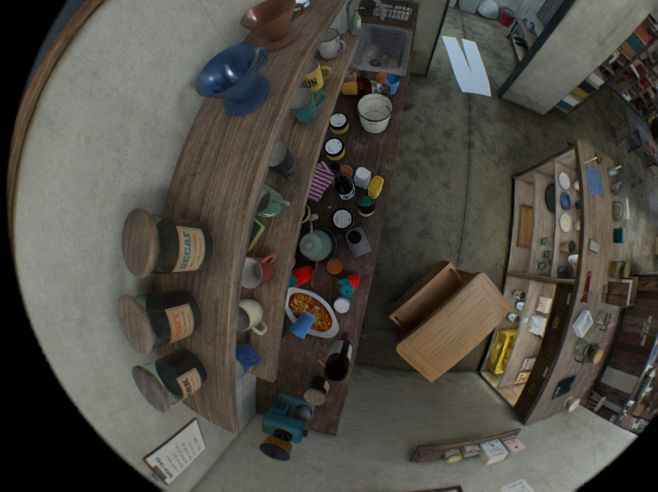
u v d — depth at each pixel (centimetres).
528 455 30.5
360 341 158.4
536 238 140.5
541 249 138.5
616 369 95.5
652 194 185.1
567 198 120.0
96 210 14.9
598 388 105.9
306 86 61.7
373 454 54.1
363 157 96.4
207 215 30.7
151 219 17.6
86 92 8.7
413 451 56.4
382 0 123.1
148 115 23.0
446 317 92.2
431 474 37.4
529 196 176.6
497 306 92.5
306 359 77.1
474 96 208.5
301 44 38.5
